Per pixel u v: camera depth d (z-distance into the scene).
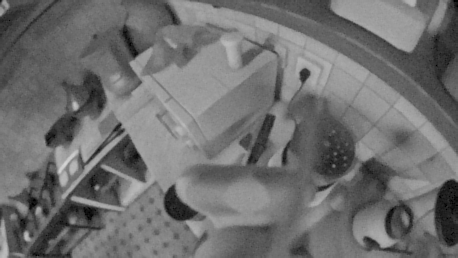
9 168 0.748
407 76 0.101
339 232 0.458
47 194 0.914
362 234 0.385
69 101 0.862
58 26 0.648
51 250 1.045
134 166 1.563
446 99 0.082
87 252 1.285
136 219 1.438
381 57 0.115
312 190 0.095
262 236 0.099
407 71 0.104
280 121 0.687
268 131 0.211
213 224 0.117
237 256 0.085
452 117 0.073
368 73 0.330
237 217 0.106
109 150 0.941
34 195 0.929
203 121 0.457
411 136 0.304
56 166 1.028
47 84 0.817
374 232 0.337
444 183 0.156
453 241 0.093
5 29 0.271
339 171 0.329
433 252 0.275
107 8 0.833
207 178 0.101
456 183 0.141
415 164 0.324
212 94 0.447
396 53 0.116
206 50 0.549
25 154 0.874
